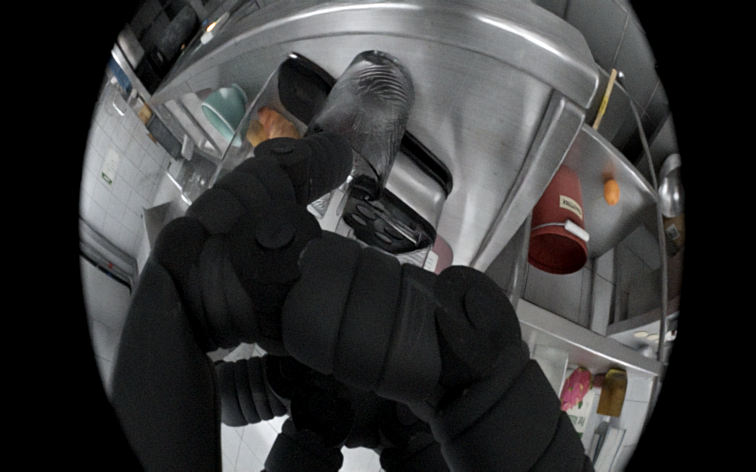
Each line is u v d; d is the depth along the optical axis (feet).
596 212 1.480
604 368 0.812
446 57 0.504
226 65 0.899
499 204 0.875
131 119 3.132
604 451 0.873
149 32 2.484
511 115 0.528
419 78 0.607
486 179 0.805
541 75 0.329
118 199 3.227
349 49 0.620
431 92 0.628
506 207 0.775
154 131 3.599
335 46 0.627
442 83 0.581
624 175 0.955
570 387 1.002
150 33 2.554
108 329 2.476
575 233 1.159
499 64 0.434
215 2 3.145
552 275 2.118
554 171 0.490
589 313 1.768
